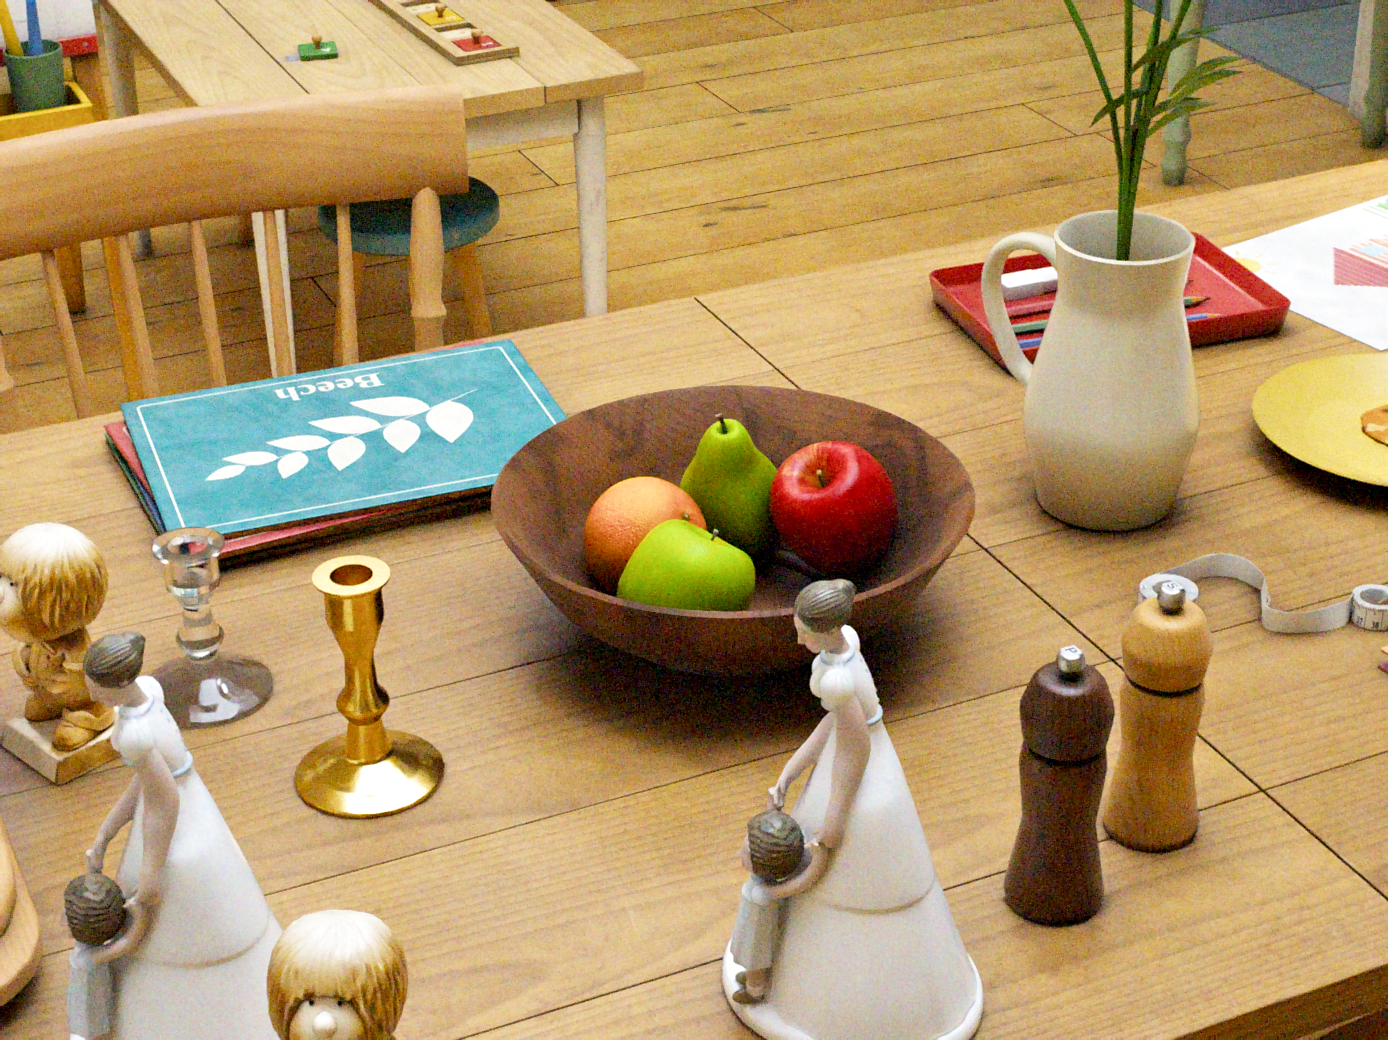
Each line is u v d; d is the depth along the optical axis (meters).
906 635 1.501
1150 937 1.244
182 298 3.816
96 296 3.827
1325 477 1.672
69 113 3.125
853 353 1.853
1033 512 1.634
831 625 1.110
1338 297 1.931
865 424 1.567
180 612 1.535
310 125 1.933
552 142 4.399
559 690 1.451
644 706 1.435
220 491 1.624
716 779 1.370
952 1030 1.168
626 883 1.288
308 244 3.999
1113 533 1.608
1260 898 1.270
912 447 1.540
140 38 3.361
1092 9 5.049
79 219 1.892
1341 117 4.472
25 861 1.310
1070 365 1.562
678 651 1.389
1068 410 1.568
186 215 1.932
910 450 1.540
